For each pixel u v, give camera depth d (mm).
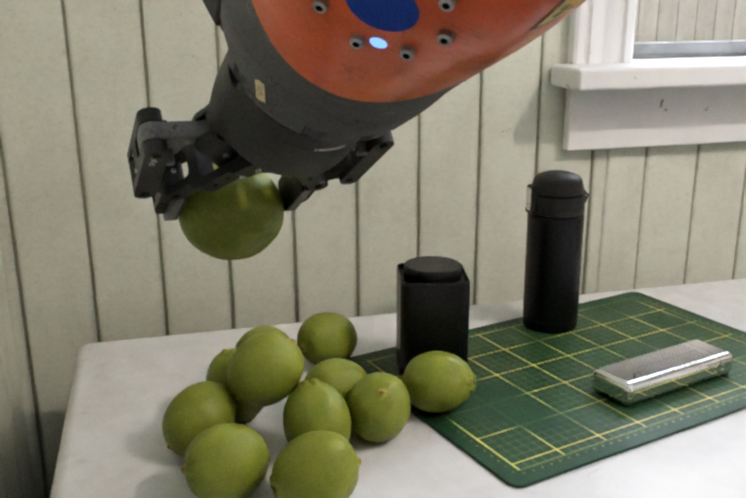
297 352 744
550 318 997
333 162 407
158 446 763
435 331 866
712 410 816
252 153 394
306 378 794
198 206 491
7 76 994
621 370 845
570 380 882
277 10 279
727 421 802
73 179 1045
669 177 1263
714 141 1243
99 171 1051
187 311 1129
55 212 1051
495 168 1186
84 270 1080
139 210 1076
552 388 864
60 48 1000
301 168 399
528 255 999
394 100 308
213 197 490
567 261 978
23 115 1010
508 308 1097
